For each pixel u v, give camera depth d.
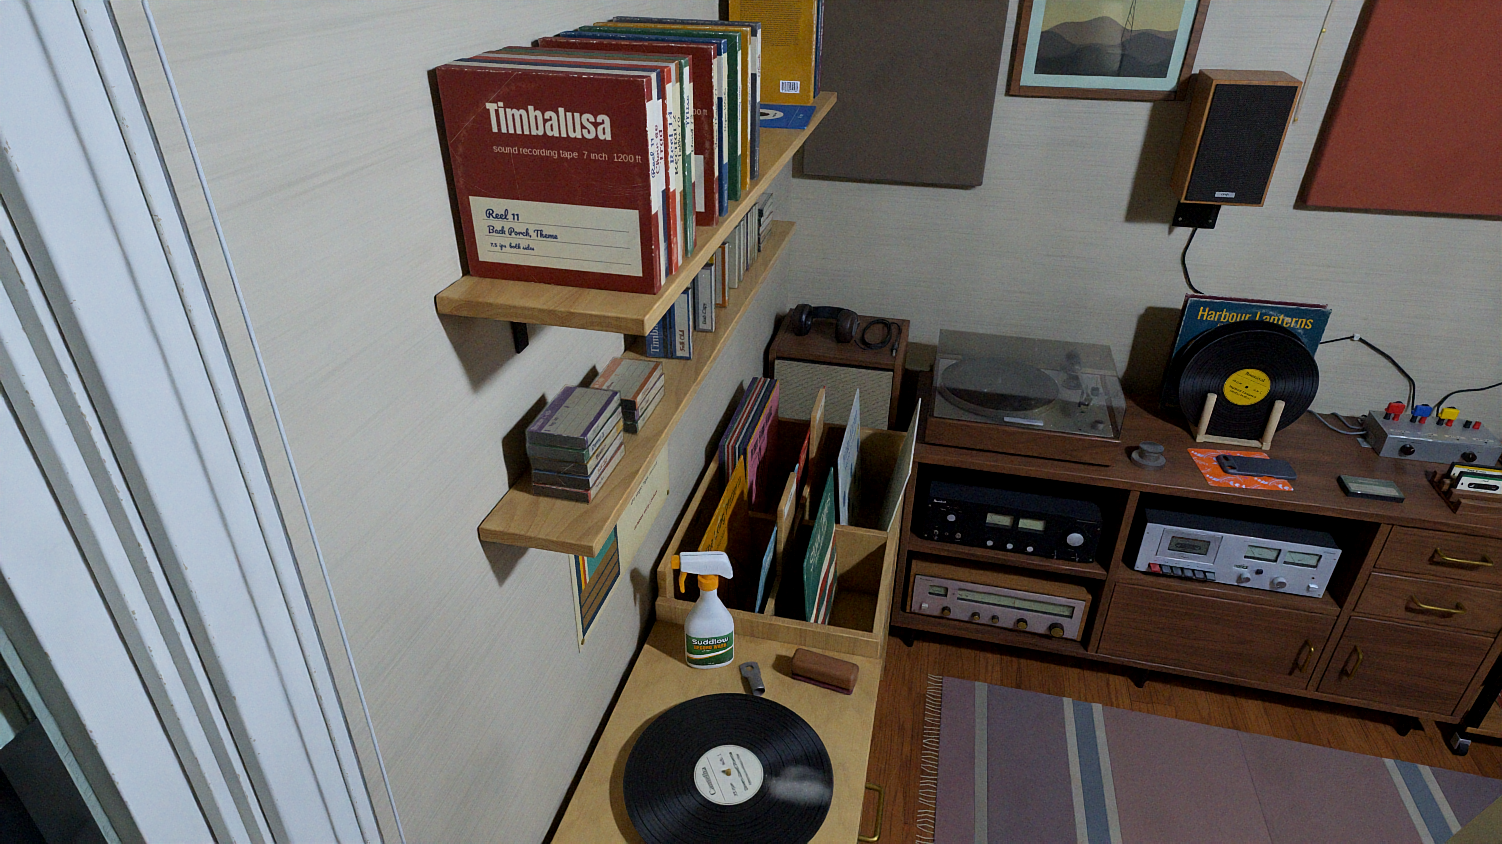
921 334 2.585
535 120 0.742
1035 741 2.279
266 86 0.580
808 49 1.539
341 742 0.709
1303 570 2.124
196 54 0.527
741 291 1.499
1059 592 2.325
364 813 0.753
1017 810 2.105
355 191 0.675
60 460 0.490
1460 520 1.961
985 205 2.362
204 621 0.564
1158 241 2.308
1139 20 2.071
